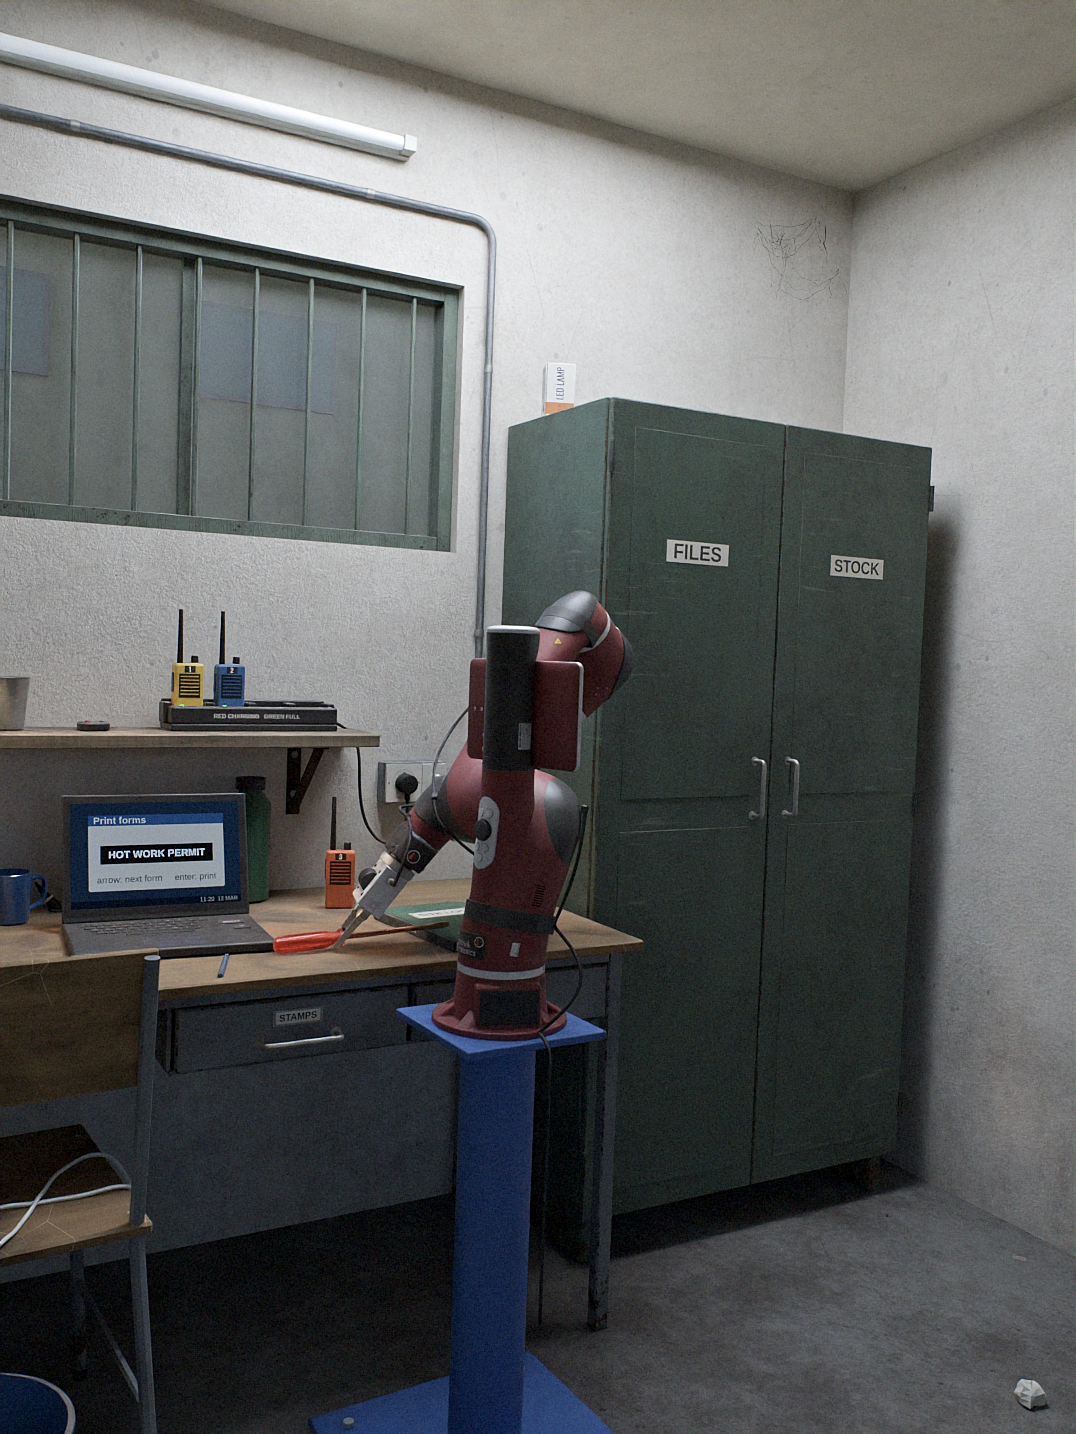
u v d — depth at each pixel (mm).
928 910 3078
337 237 2631
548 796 1905
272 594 2609
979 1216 2886
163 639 2504
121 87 2383
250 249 2572
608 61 2642
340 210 2630
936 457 3066
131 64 2407
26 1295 2386
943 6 2374
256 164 2516
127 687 2475
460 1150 1898
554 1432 2004
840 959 2857
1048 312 2784
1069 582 2731
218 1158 2626
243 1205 2660
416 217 2715
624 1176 2593
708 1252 2661
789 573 2714
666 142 3022
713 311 3122
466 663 2842
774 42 2535
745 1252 2667
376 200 2668
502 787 1854
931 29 2461
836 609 2785
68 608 2411
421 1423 2015
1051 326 2777
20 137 2319
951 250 3030
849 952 2870
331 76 2603
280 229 2570
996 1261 2668
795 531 2715
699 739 2619
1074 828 2715
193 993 1890
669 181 3033
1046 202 2791
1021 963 2834
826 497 2751
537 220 2862
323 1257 2577
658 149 3012
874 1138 2949
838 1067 2875
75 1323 2102
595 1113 2331
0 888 2216
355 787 2727
